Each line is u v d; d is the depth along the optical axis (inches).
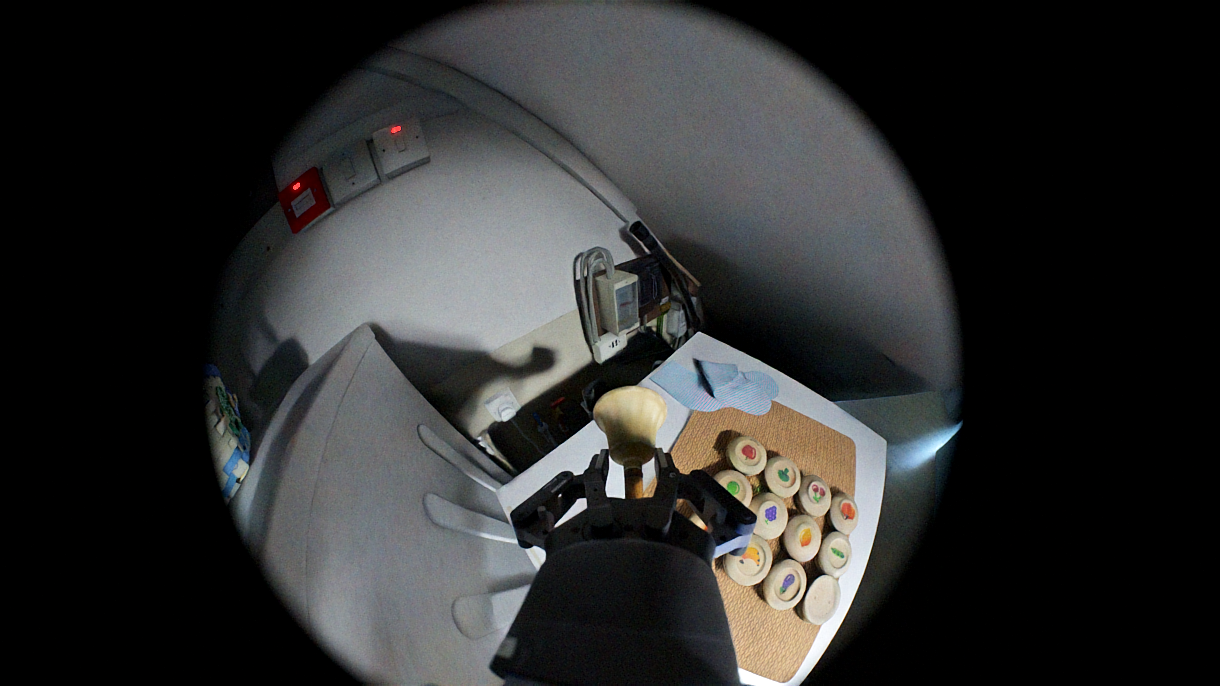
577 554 2.15
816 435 9.60
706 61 2.62
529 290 19.33
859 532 4.42
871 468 6.25
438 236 12.44
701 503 4.55
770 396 12.83
